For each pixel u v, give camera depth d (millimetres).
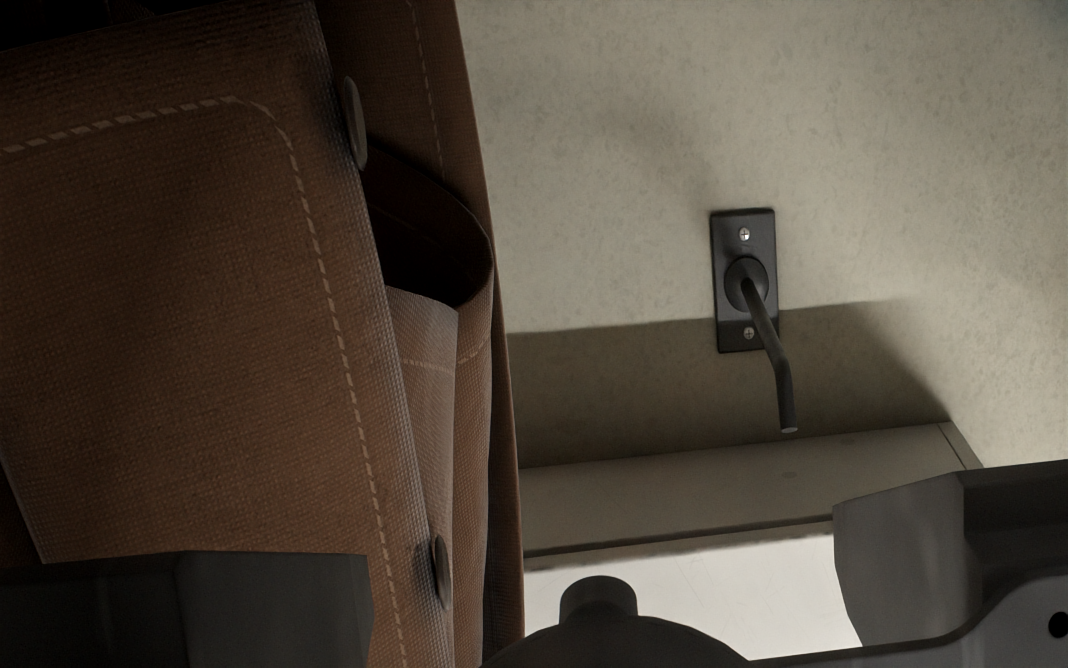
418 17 483
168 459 363
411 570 410
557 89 836
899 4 859
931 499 220
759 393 915
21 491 355
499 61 826
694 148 861
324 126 364
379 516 396
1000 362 941
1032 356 944
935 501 219
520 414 889
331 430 380
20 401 346
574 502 852
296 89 358
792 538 808
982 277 921
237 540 375
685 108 853
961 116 886
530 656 170
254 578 215
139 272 349
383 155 495
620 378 894
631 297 880
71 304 344
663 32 838
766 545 805
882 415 936
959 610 213
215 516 371
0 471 370
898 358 926
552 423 895
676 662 168
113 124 338
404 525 404
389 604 406
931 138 887
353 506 389
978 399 946
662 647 171
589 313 878
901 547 237
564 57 831
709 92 853
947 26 868
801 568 814
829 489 858
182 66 343
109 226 343
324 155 365
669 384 902
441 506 434
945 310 922
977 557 199
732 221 874
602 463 902
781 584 814
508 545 522
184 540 371
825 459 897
